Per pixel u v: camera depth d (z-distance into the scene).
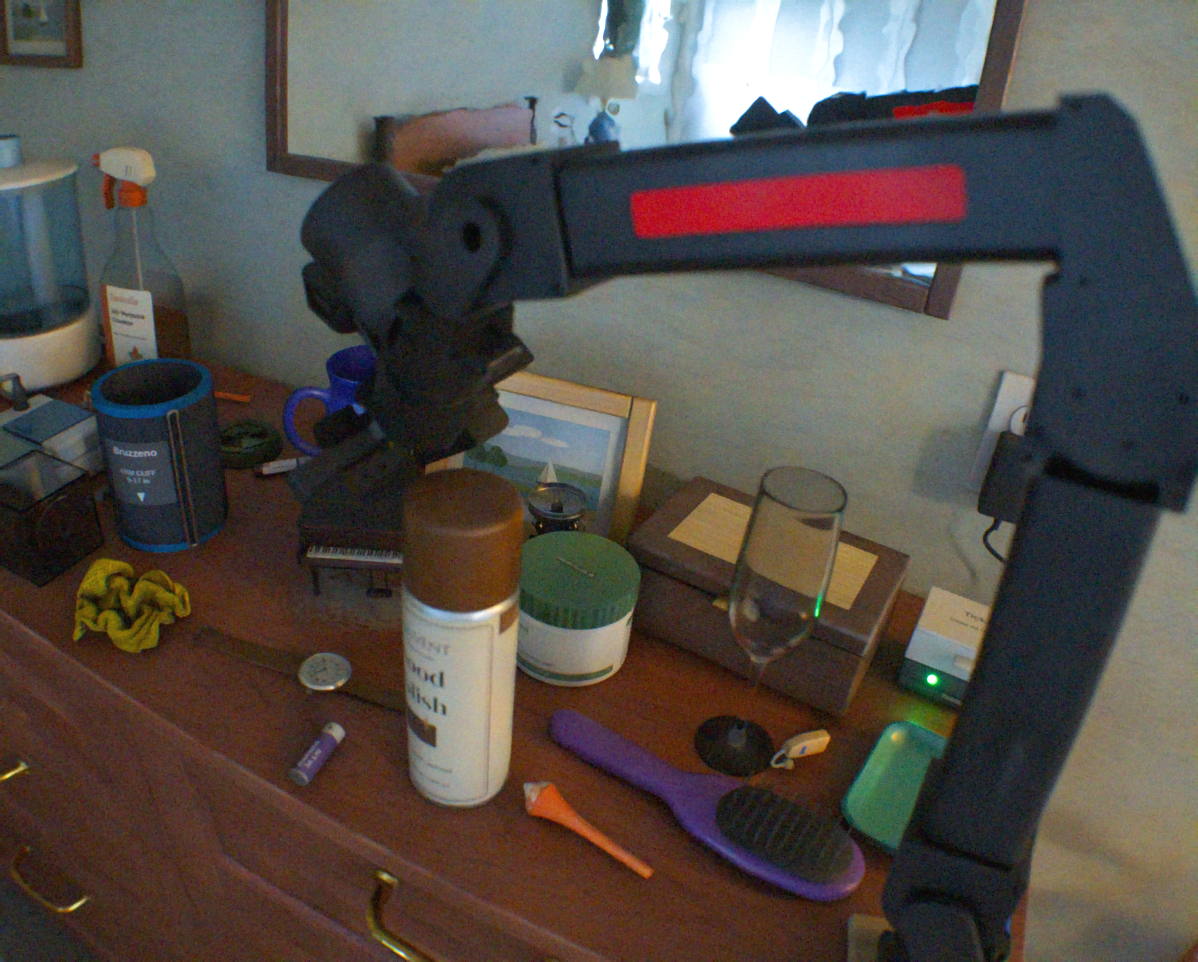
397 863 0.497
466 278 0.359
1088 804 0.824
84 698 0.641
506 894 0.482
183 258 1.038
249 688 0.597
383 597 0.690
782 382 0.780
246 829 0.612
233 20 0.855
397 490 0.497
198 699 0.580
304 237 0.412
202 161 0.957
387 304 0.396
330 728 0.558
